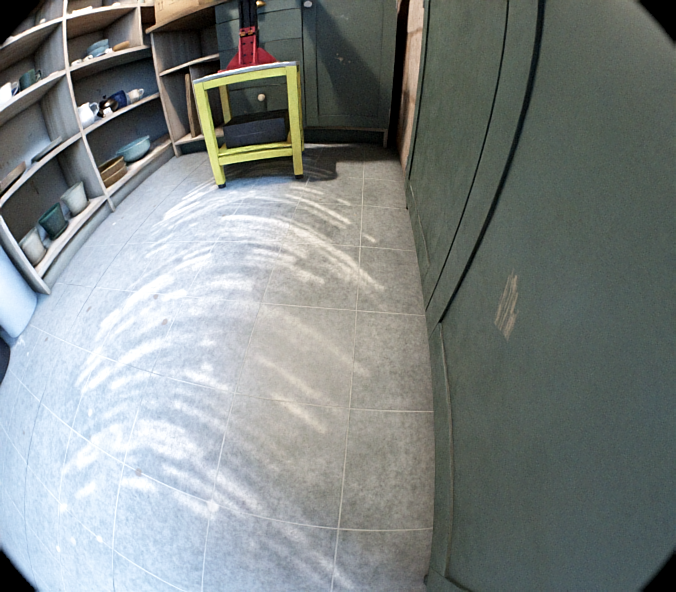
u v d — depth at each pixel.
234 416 0.429
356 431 0.420
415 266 0.673
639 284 0.069
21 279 0.490
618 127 0.062
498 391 0.207
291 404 0.450
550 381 0.138
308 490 0.353
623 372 0.074
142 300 0.596
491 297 0.244
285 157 1.151
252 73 0.631
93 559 0.152
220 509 0.317
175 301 0.595
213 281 0.638
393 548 0.284
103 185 0.827
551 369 0.139
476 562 0.138
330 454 0.394
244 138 0.867
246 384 0.471
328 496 0.347
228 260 0.686
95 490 0.274
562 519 0.078
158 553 0.230
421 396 0.458
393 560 0.270
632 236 0.072
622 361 0.077
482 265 0.268
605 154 0.080
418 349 0.522
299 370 0.493
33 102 0.296
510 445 0.167
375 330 0.551
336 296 0.608
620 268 0.083
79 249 0.774
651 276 0.060
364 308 0.587
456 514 0.217
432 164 0.471
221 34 0.737
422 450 0.394
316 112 1.110
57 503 0.203
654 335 0.056
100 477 0.298
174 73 0.978
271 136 0.880
